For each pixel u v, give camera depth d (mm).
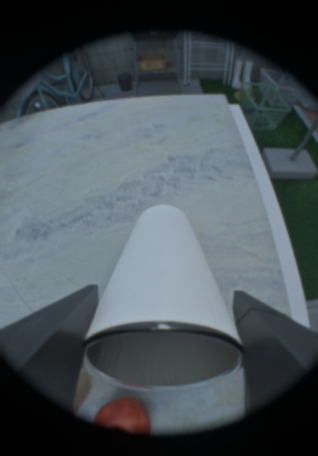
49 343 51
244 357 76
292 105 1836
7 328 51
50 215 337
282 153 1350
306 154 1343
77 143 418
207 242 301
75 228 323
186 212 326
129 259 116
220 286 271
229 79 1894
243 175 354
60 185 366
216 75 2032
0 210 350
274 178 1360
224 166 366
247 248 293
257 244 295
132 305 77
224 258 288
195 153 384
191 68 1820
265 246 293
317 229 1195
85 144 414
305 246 1147
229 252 292
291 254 288
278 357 53
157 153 388
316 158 1481
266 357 59
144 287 86
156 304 76
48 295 276
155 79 2091
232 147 388
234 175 355
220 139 399
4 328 51
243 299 85
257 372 63
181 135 409
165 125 427
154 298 79
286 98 1841
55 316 63
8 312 265
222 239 302
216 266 284
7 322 258
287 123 1683
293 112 1760
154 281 88
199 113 443
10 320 260
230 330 77
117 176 367
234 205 327
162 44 1692
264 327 64
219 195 337
